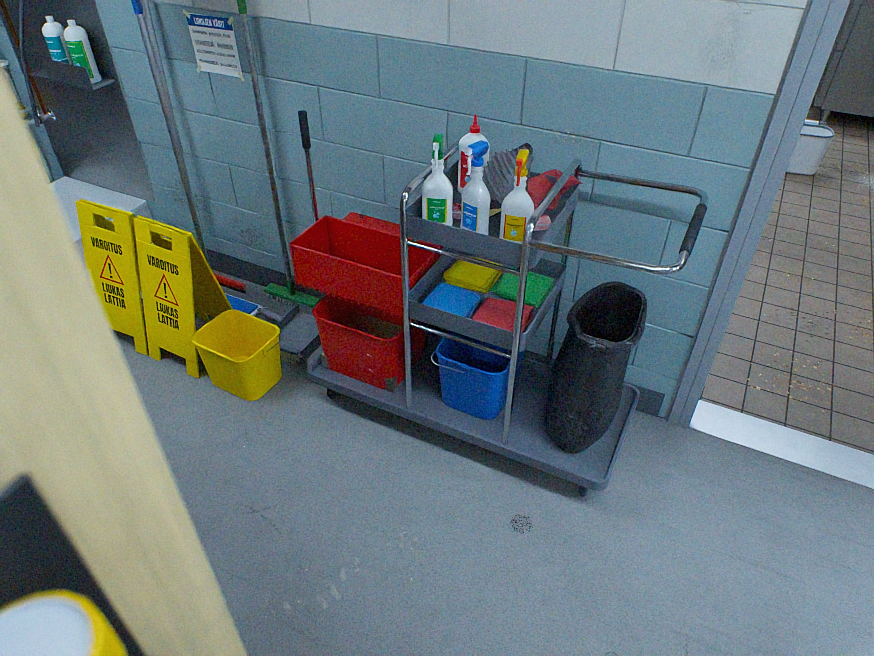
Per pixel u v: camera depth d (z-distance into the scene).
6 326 0.263
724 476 2.195
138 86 2.650
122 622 0.374
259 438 2.324
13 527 0.287
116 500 0.349
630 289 1.927
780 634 1.784
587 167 1.964
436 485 2.167
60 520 0.318
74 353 0.297
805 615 1.825
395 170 2.301
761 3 1.529
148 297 2.507
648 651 1.749
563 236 2.143
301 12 2.105
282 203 2.662
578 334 1.769
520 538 2.013
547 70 1.850
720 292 1.989
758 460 2.247
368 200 2.444
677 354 2.207
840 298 2.963
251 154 2.581
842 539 2.010
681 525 2.048
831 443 2.300
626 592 1.877
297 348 2.609
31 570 0.303
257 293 2.994
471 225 1.757
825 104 4.402
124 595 0.377
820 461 2.238
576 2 1.711
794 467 2.224
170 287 2.421
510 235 1.718
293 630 1.793
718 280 1.970
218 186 2.781
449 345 2.208
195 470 2.215
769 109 1.649
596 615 1.825
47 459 0.300
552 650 1.751
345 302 2.423
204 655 0.478
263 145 2.448
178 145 2.651
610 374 1.839
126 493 0.354
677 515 2.077
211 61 2.394
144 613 0.399
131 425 0.343
